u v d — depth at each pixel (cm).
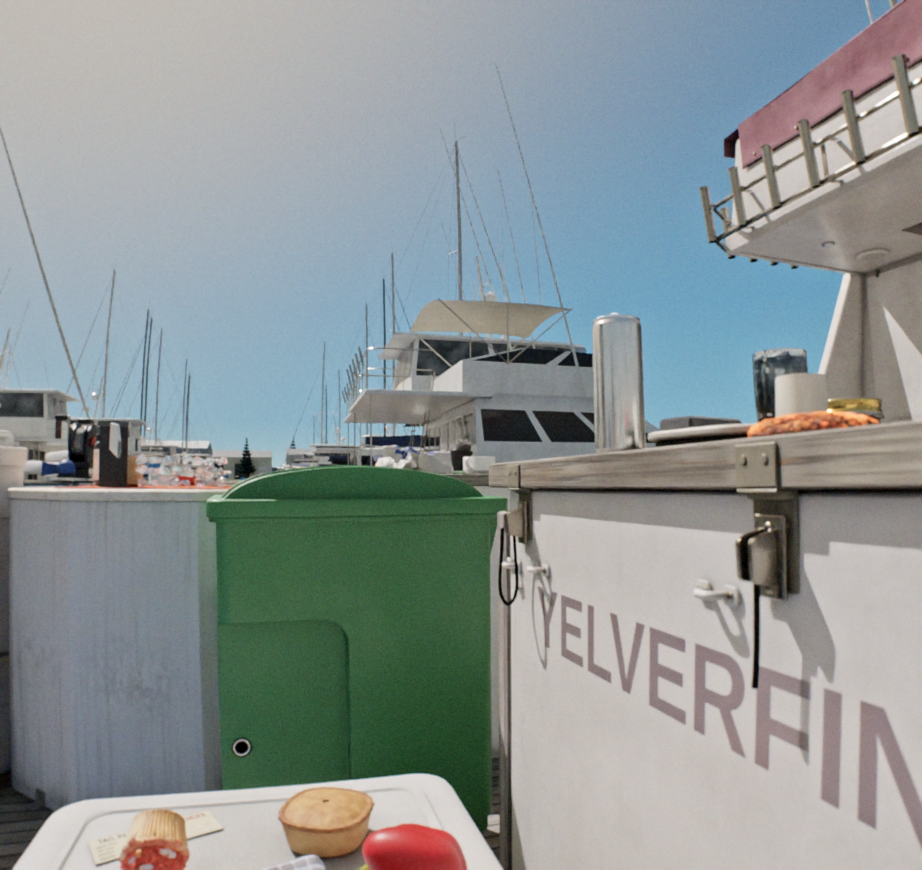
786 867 37.3
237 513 103.1
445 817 70.6
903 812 30.0
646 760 53.7
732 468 42.4
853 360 373.8
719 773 44.3
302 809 63.5
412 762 111.3
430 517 114.6
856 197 269.4
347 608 109.6
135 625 147.0
